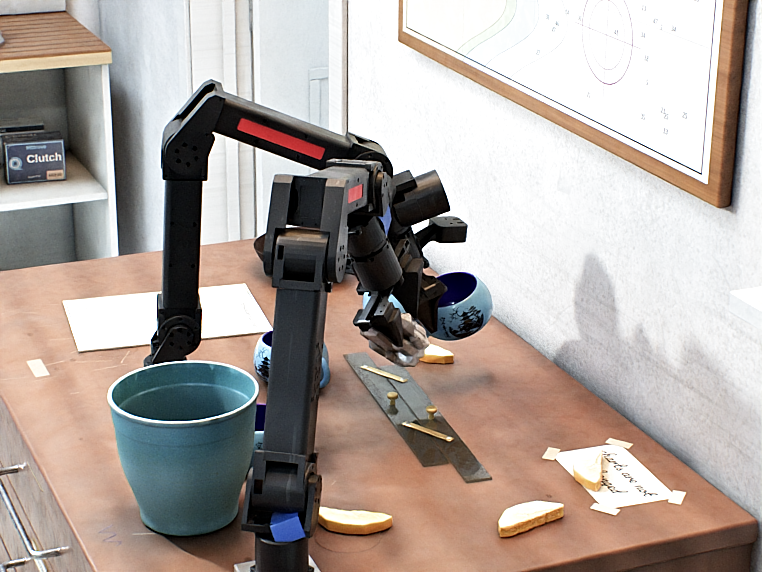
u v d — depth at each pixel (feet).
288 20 13.646
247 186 14.128
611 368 8.012
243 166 14.055
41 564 7.961
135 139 15.549
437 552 6.703
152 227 15.417
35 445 7.546
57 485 7.199
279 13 13.592
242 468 6.766
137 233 15.949
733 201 6.914
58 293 9.251
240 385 6.976
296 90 13.877
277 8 13.571
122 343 8.579
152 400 7.034
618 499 7.122
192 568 6.576
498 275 8.987
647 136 7.307
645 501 7.109
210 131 7.388
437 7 9.067
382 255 7.318
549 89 8.050
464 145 9.158
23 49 14.493
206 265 9.673
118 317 8.899
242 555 6.669
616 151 7.562
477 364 8.408
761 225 6.760
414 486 7.212
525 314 8.758
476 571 6.573
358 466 7.378
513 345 8.634
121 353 8.499
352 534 6.828
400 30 9.557
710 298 7.162
